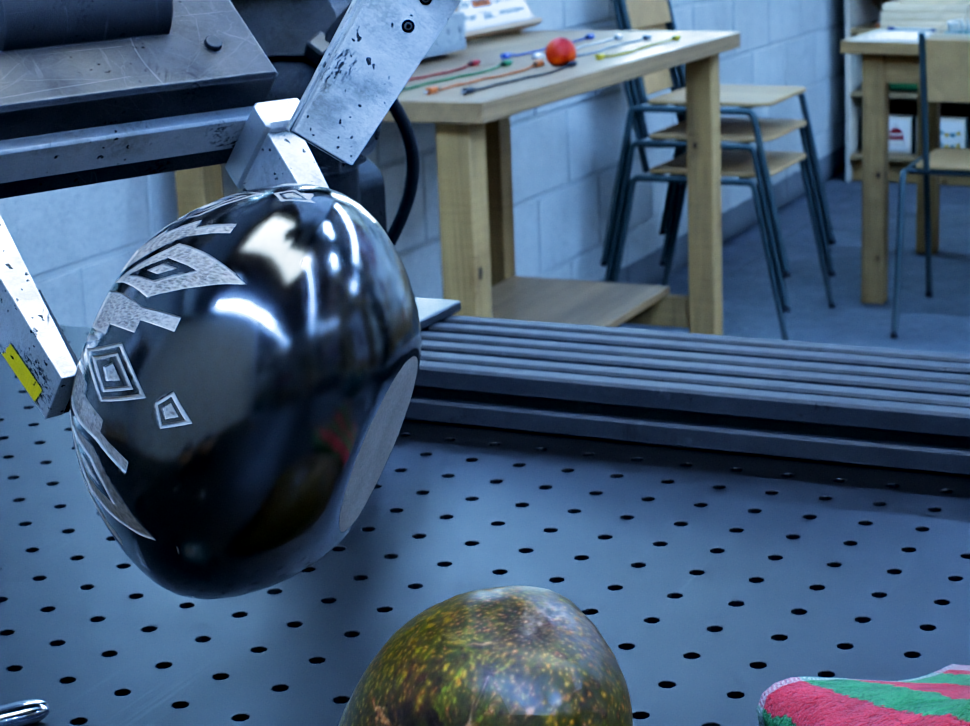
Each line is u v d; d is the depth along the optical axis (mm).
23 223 2768
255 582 502
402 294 507
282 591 709
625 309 3842
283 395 466
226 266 471
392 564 734
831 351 923
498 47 3666
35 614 691
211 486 466
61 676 634
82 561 747
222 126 600
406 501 809
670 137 4645
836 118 7182
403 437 904
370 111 516
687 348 938
